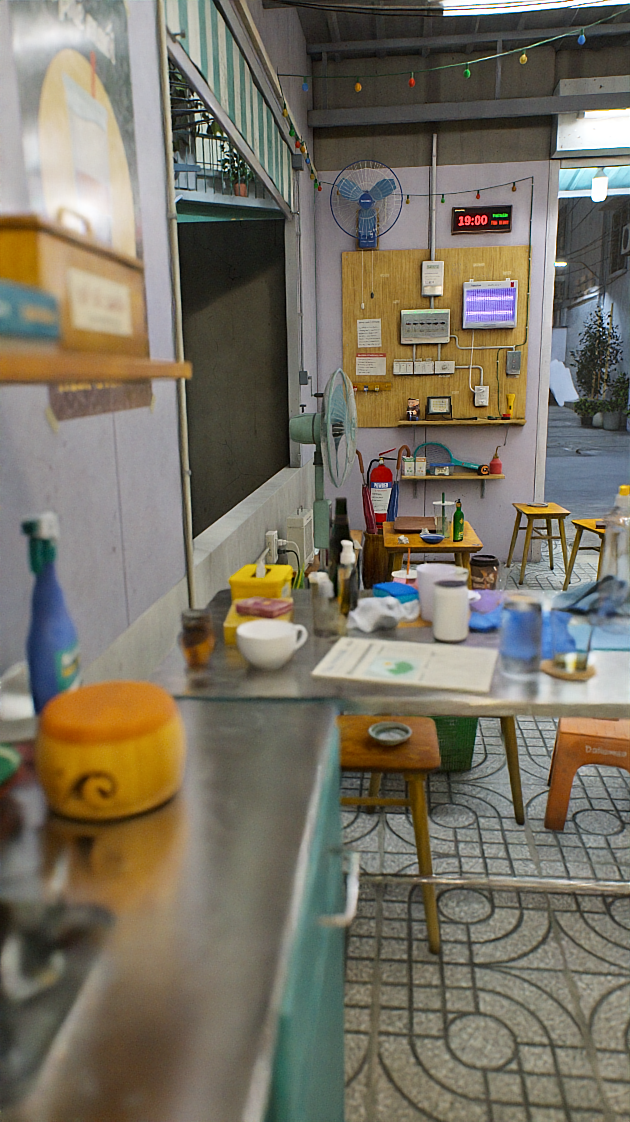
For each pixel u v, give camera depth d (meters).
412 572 2.537
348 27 4.378
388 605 1.613
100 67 1.465
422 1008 1.615
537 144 4.810
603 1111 1.388
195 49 2.167
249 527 2.936
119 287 0.883
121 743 0.794
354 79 4.836
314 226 5.033
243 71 2.829
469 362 5.112
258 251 5.160
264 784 0.877
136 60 1.668
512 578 4.956
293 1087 0.630
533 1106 1.399
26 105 1.180
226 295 5.242
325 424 2.960
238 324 5.275
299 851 0.753
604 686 1.291
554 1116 1.380
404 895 1.962
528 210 4.894
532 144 4.812
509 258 4.951
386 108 4.571
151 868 0.731
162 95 1.846
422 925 1.855
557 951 1.766
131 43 1.637
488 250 4.953
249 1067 0.520
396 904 1.930
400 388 5.192
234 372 5.347
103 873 0.725
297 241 4.242
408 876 1.691
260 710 1.071
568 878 2.018
